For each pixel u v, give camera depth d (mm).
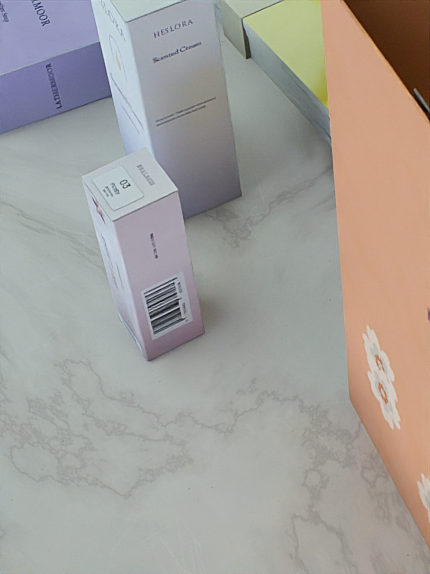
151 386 541
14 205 611
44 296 576
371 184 397
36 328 566
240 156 613
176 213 499
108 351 554
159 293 524
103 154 625
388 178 379
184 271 523
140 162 502
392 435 478
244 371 540
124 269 506
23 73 620
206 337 553
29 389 547
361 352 481
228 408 530
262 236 583
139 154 505
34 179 620
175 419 530
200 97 548
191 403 534
